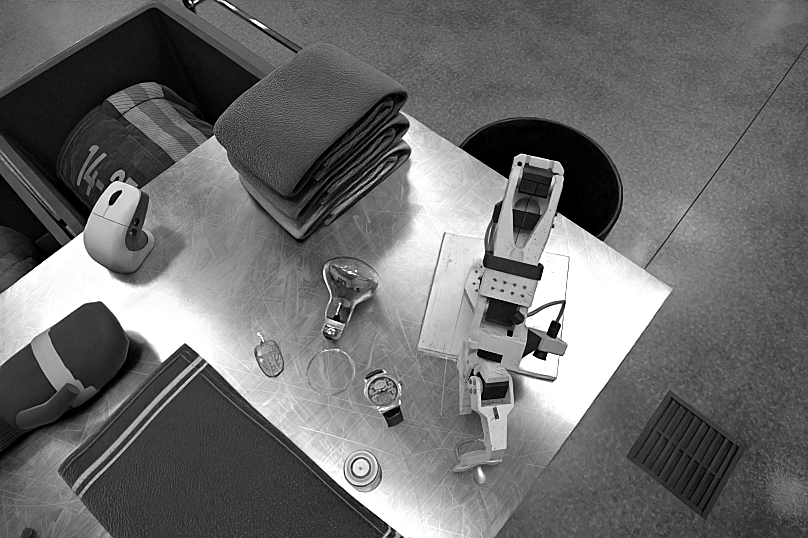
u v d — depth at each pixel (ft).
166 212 2.579
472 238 2.440
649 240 5.897
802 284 5.598
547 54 7.436
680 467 4.740
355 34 7.698
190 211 2.580
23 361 1.993
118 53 3.945
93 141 3.721
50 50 7.682
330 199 2.416
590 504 4.574
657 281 2.357
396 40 7.618
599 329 2.248
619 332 2.240
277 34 3.865
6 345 2.244
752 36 7.629
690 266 5.727
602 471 4.708
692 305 5.498
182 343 2.242
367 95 2.198
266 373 2.157
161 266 2.429
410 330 2.259
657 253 5.813
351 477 1.793
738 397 5.010
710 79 7.171
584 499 4.596
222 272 2.409
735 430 4.858
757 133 6.676
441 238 2.483
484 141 4.128
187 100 4.689
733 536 4.416
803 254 5.783
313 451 2.019
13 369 1.977
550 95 7.031
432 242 2.473
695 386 5.073
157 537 1.845
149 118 3.803
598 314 2.283
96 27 7.920
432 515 1.903
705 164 6.428
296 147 2.099
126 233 2.272
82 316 2.033
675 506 4.549
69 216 2.977
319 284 2.373
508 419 2.069
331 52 2.343
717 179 6.312
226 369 2.183
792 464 4.693
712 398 5.012
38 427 2.069
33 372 1.973
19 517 1.903
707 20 7.810
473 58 7.407
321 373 2.171
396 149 2.563
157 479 1.944
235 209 2.581
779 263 5.730
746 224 5.988
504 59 7.390
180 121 3.896
